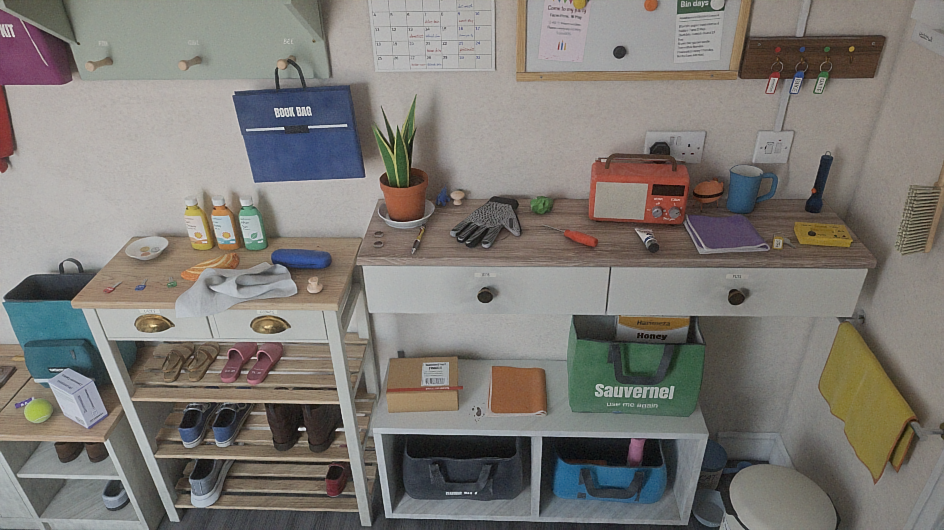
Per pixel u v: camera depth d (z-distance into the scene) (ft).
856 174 5.608
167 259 5.879
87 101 5.563
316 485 6.956
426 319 6.629
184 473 7.146
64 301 5.903
